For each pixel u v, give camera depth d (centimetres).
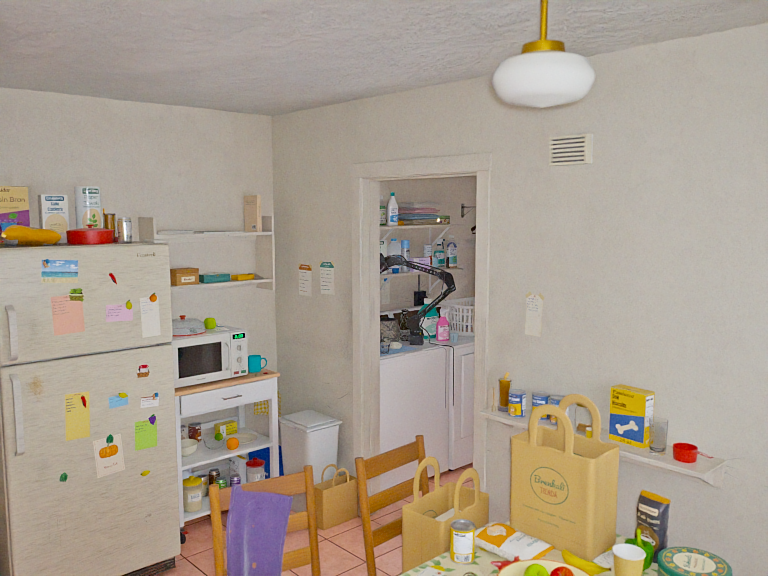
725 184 242.9
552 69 156.0
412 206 514.4
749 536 246.2
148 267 321.0
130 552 326.6
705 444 255.3
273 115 448.8
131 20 224.4
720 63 240.9
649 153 262.6
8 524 295.6
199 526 398.9
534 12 217.7
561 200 292.9
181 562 358.1
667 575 194.0
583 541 211.0
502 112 312.3
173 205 410.0
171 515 339.4
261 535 232.0
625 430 267.4
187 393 372.1
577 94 162.3
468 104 326.6
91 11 214.7
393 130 366.1
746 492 245.8
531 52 161.0
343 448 420.8
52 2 203.8
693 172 250.8
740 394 244.7
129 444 321.8
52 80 327.7
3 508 297.9
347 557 362.7
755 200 236.0
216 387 383.8
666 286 261.7
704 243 249.9
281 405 468.9
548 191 297.4
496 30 239.1
